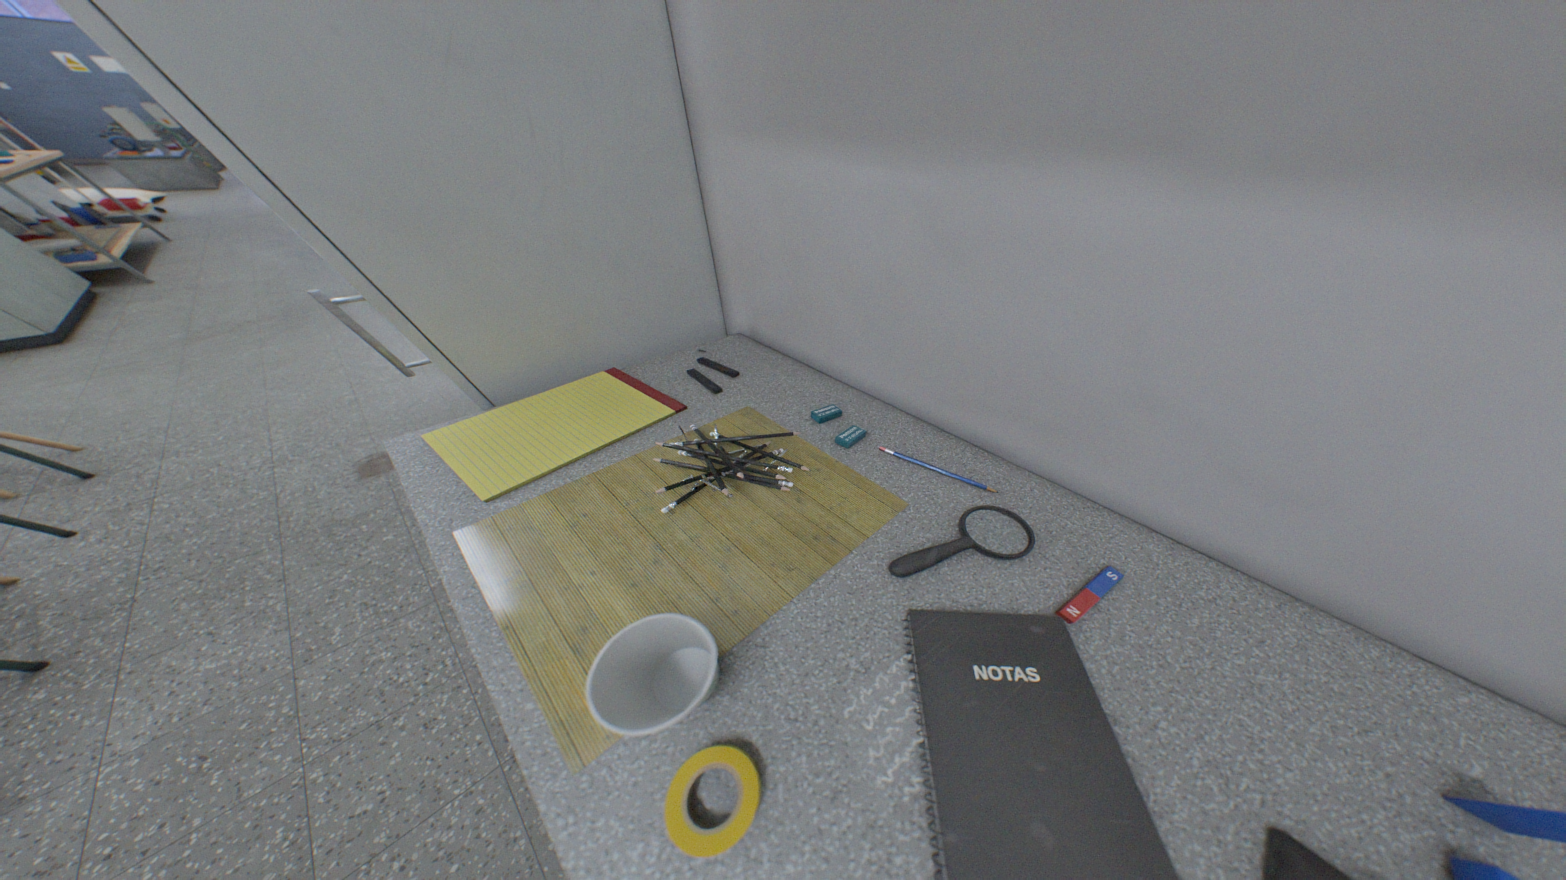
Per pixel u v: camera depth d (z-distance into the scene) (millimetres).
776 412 635
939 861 254
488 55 419
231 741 882
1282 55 229
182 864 739
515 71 438
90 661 994
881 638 362
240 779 833
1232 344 323
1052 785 278
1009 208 371
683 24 486
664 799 272
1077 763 288
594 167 542
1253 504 385
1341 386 296
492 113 447
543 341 648
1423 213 230
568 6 433
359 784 834
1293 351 301
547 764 284
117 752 860
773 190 552
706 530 448
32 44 6402
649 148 570
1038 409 482
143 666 990
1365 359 279
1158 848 255
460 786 837
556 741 294
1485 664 340
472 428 565
